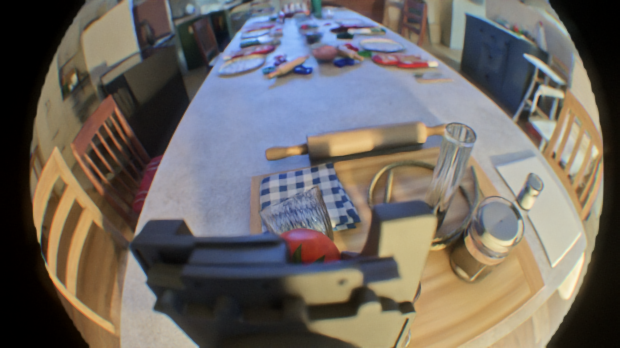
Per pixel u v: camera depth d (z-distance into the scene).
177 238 0.072
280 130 0.613
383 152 0.526
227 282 0.060
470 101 0.680
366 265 0.068
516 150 0.500
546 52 1.377
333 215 0.384
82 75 2.001
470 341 0.231
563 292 0.309
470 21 2.199
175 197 0.476
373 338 0.069
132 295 0.307
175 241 0.070
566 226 0.305
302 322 0.061
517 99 1.850
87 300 0.857
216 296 0.063
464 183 0.420
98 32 1.591
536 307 0.222
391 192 0.423
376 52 1.022
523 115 1.938
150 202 0.469
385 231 0.077
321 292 0.062
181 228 0.081
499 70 2.012
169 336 0.264
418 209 0.079
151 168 1.004
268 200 0.419
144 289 0.320
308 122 0.629
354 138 0.491
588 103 0.598
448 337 0.234
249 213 0.436
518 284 0.256
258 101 0.740
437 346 0.228
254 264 0.064
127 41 1.883
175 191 0.489
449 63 2.997
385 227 0.076
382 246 0.080
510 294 0.250
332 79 0.814
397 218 0.076
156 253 0.070
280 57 1.026
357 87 0.758
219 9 2.997
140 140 1.531
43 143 1.218
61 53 1.270
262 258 0.066
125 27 1.750
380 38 1.217
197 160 0.559
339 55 1.004
